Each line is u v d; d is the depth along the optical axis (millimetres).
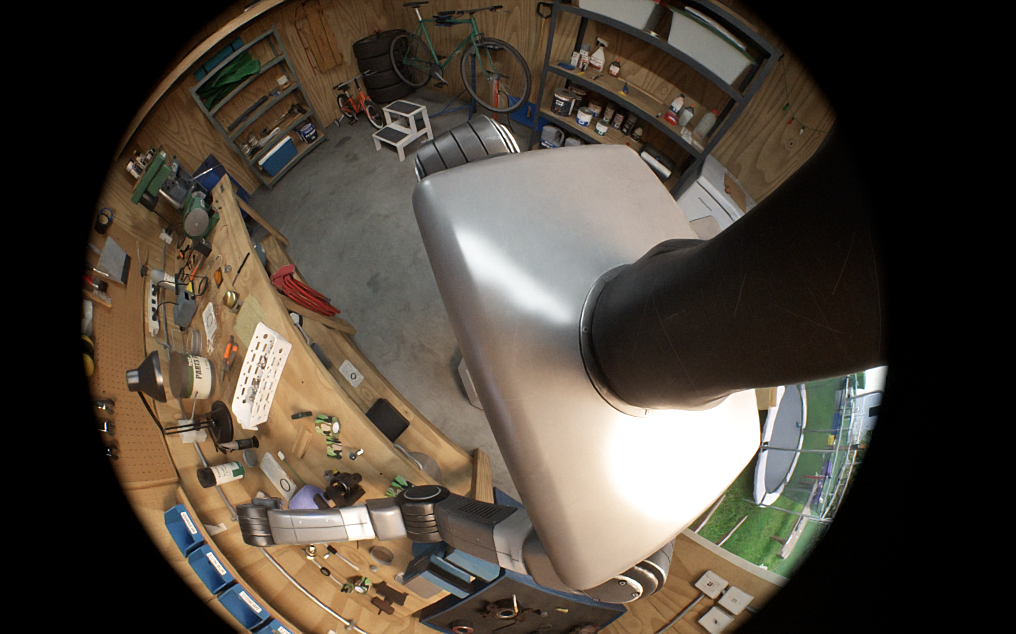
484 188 129
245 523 144
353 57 1575
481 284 114
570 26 866
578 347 107
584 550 79
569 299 113
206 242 638
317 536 207
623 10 430
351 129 2084
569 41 998
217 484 306
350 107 1893
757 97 392
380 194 1784
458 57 1638
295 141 1939
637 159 143
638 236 123
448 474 1088
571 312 111
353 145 1989
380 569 404
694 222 173
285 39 758
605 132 1305
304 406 532
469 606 406
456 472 1092
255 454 471
